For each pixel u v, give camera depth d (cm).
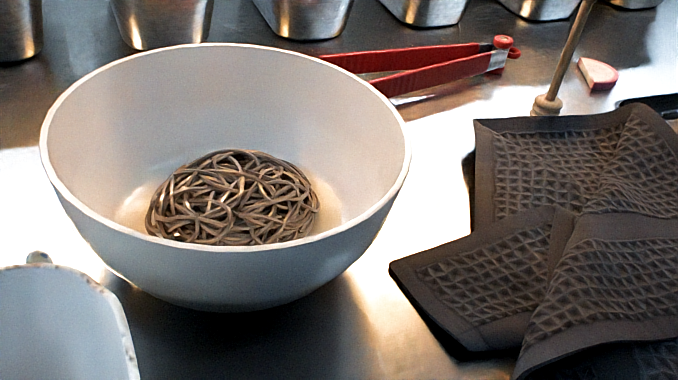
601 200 36.7
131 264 25.0
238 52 36.1
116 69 33.0
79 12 54.3
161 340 29.3
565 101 51.1
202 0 48.1
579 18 41.7
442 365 29.8
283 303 28.6
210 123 37.5
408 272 33.9
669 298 32.0
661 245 35.2
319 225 34.1
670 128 43.5
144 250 23.7
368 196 33.4
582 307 29.4
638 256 34.1
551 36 60.8
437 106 48.5
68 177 29.4
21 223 34.2
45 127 27.9
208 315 30.7
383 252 35.3
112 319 19.7
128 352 18.9
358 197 34.2
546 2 61.1
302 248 24.1
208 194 31.8
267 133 38.0
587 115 46.6
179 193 31.0
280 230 30.5
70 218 26.3
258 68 36.6
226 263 23.7
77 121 31.0
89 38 50.9
